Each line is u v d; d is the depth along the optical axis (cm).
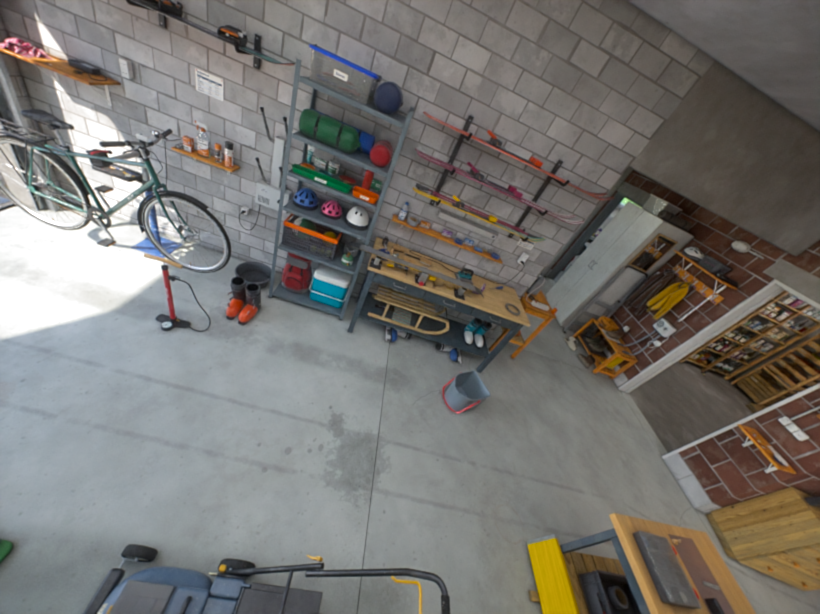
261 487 174.6
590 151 234.6
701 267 336.2
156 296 244.6
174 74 217.3
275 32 199.6
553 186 253.2
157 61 212.8
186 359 214.8
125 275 248.3
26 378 170.3
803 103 191.7
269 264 320.4
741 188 244.9
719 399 510.4
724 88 204.3
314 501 179.4
